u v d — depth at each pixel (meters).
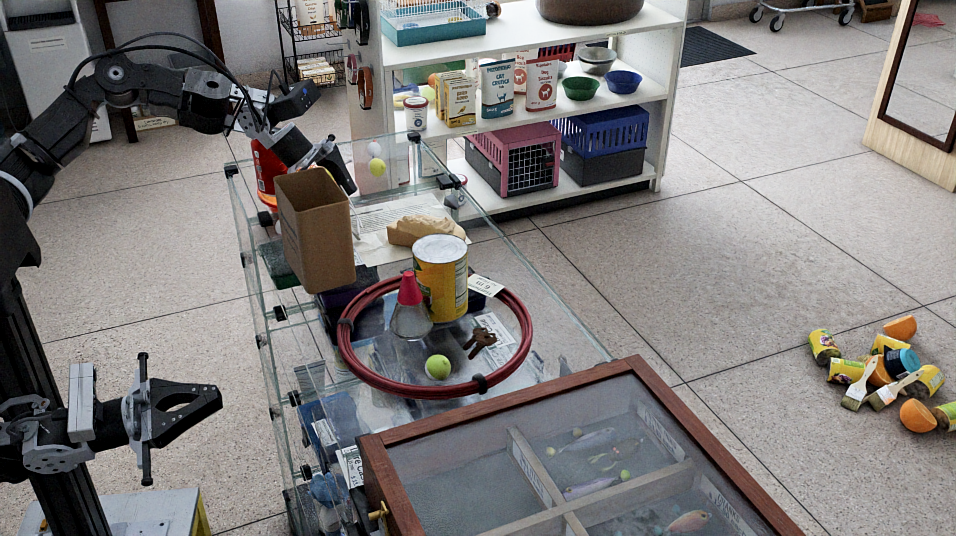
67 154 1.236
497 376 1.067
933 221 3.422
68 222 3.394
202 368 2.659
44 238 3.294
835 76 4.733
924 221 3.421
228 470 2.309
